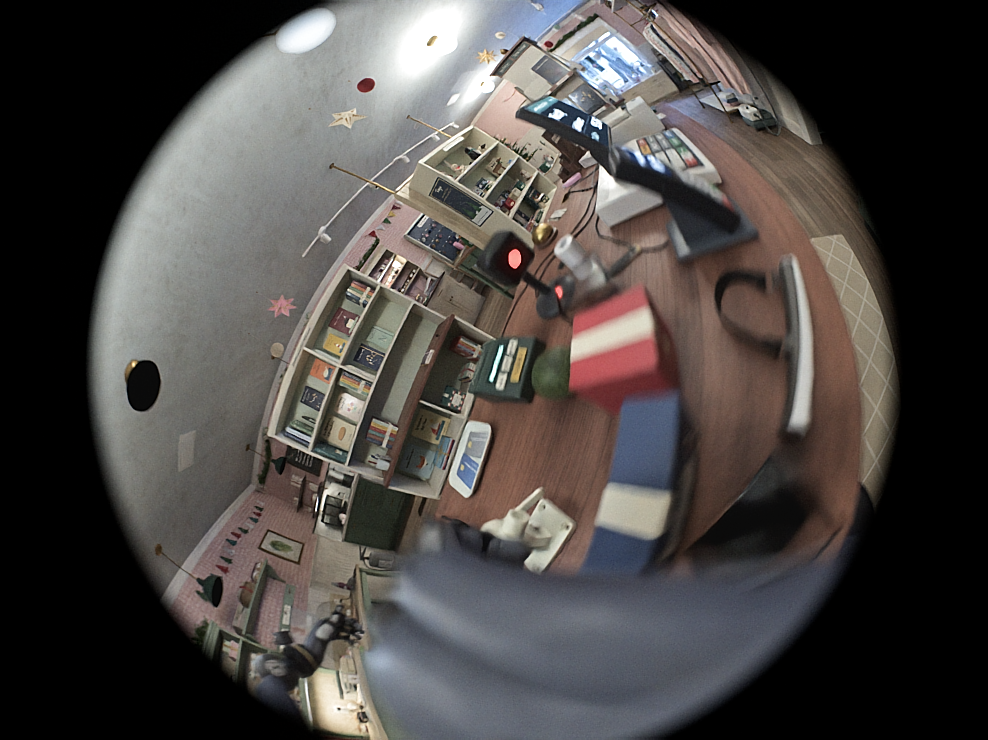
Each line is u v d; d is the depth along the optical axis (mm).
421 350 1786
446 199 1754
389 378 1647
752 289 129
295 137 604
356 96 702
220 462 1178
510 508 307
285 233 1328
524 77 506
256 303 1406
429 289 3700
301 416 1273
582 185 576
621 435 127
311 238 1865
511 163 1893
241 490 1675
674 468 94
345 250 3090
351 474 3078
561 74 426
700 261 195
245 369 1570
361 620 881
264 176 630
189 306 523
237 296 1059
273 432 1010
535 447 327
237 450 1596
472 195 1652
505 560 71
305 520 2303
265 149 456
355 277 1423
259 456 2240
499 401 442
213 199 338
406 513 2993
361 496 2671
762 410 103
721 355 154
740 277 137
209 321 790
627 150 158
